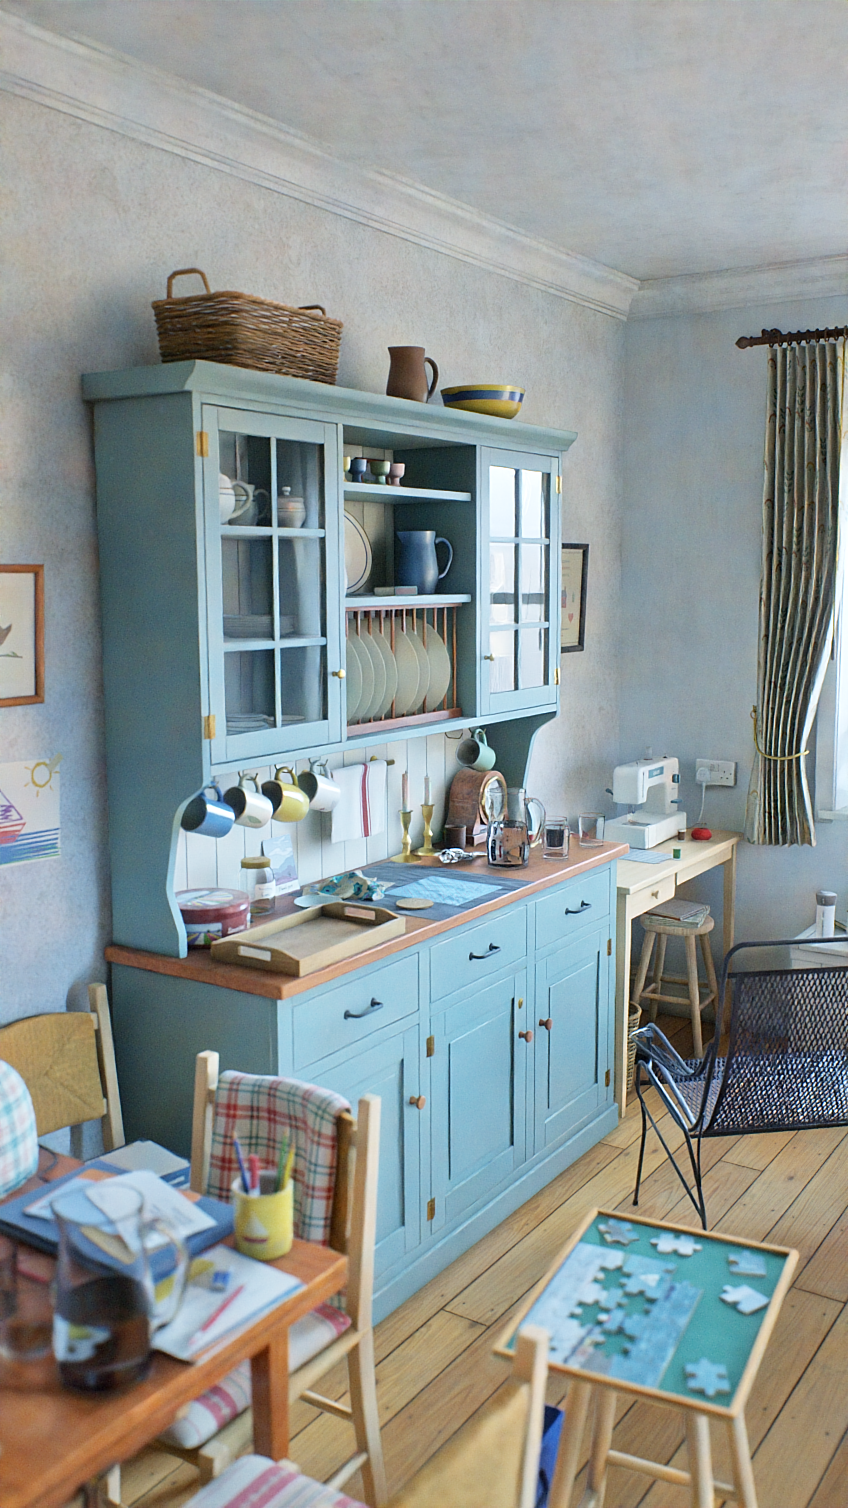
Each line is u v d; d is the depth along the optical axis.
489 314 3.976
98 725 2.773
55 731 2.677
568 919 3.600
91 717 2.755
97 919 2.808
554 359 4.337
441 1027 3.077
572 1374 1.704
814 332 4.258
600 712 4.813
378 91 2.774
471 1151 3.243
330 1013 2.705
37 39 2.422
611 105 2.865
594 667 4.746
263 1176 1.838
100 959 2.823
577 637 4.601
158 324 2.710
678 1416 2.592
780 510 4.397
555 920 3.535
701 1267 1.970
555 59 2.607
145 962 2.725
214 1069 2.330
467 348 3.885
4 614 2.532
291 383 2.702
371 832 3.447
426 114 2.915
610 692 4.873
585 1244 2.032
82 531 2.700
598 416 4.636
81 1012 2.697
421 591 3.398
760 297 4.454
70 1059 2.671
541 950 3.478
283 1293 1.687
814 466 4.342
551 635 3.806
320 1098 2.187
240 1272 1.736
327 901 3.130
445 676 3.354
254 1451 1.857
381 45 2.533
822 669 4.410
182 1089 2.734
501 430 3.449
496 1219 3.345
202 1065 2.320
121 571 2.676
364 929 2.888
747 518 4.587
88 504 2.709
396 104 2.852
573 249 4.138
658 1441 2.518
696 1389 1.673
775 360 4.336
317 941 2.796
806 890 4.617
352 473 3.091
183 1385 1.525
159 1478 2.422
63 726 2.693
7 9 2.335
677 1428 2.556
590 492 4.624
